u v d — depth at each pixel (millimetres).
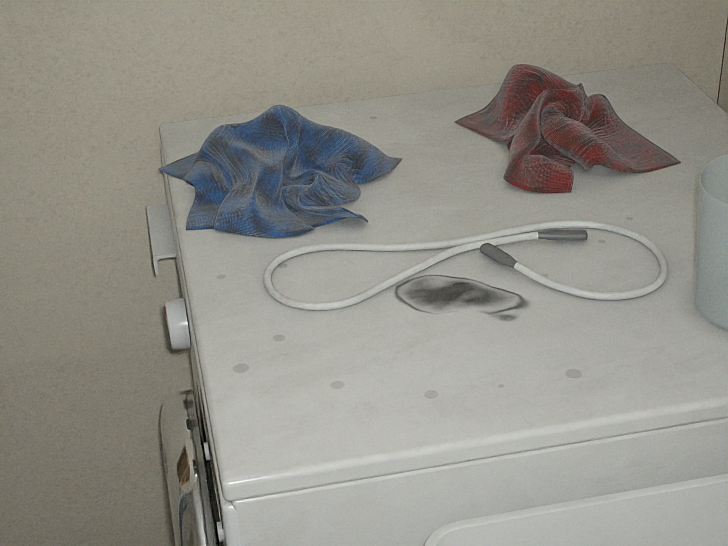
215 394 1055
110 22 1477
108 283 1655
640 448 1033
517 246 1240
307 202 1296
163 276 1667
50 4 1451
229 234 1279
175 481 1302
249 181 1316
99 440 1782
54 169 1557
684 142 1417
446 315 1142
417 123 1483
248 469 974
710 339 1097
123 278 1656
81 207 1591
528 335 1112
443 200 1323
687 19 1632
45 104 1512
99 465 1805
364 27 1546
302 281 1199
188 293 1196
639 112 1487
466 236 1259
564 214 1290
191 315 1170
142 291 1672
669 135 1433
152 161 1579
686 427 1033
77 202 1586
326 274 1208
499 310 1145
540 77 1433
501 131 1447
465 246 1229
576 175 1360
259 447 995
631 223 1270
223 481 966
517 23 1585
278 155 1311
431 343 1106
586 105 1452
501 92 1471
